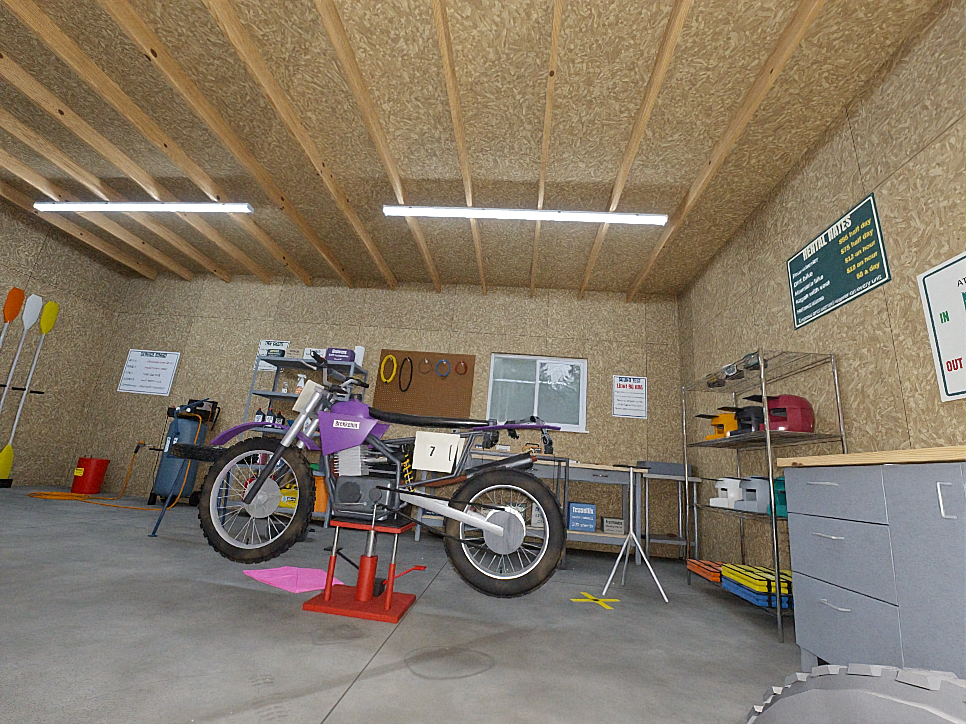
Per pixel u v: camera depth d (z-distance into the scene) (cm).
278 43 239.1
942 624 113.4
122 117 303.5
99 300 550.2
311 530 355.4
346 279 533.0
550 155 309.1
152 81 270.3
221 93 277.1
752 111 239.3
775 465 293.7
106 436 524.3
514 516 207.3
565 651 176.8
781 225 304.5
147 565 234.8
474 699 132.5
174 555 262.6
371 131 283.4
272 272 557.3
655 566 383.0
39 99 276.4
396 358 519.8
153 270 579.3
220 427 515.5
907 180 198.2
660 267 453.2
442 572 294.3
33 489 452.5
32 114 304.6
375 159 329.8
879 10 190.2
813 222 268.6
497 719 122.4
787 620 242.6
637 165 310.2
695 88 243.8
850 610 147.3
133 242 483.3
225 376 533.7
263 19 225.4
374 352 526.4
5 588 173.5
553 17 200.2
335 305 548.6
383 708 122.5
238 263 538.7
